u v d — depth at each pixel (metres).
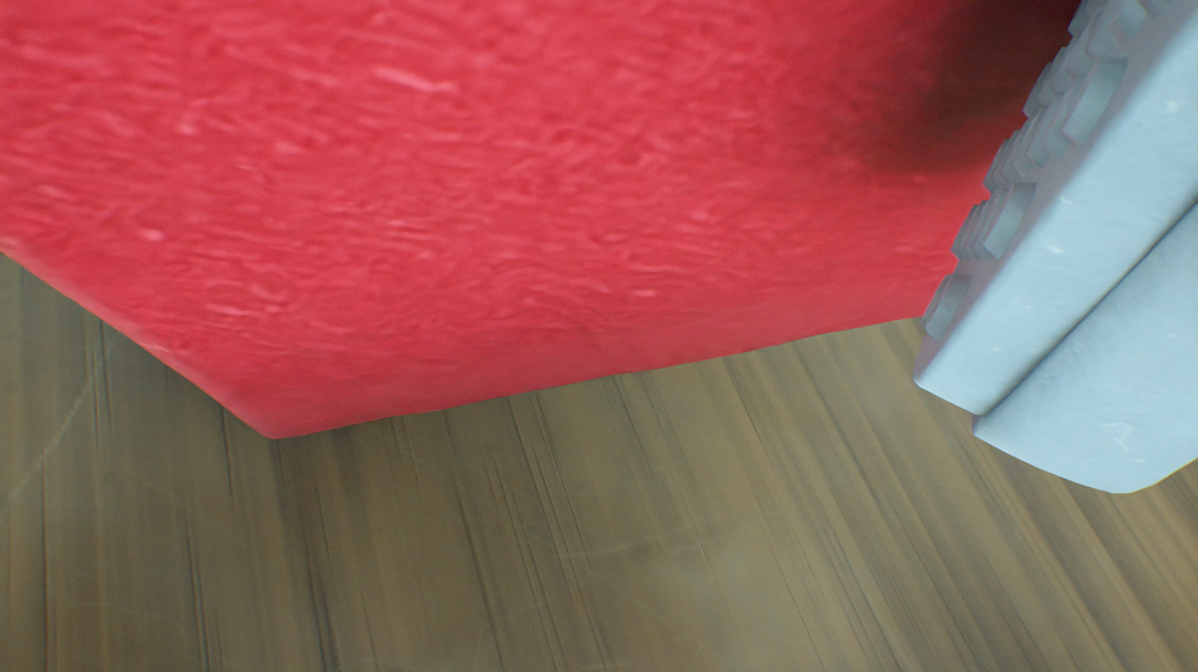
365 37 0.060
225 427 0.150
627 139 0.071
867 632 0.152
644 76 0.066
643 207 0.079
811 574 0.156
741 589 0.152
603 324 0.097
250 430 0.151
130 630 0.130
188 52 0.058
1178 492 0.182
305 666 0.132
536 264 0.085
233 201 0.071
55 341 0.153
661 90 0.067
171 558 0.137
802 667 0.146
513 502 0.153
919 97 0.072
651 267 0.088
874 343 0.189
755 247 0.088
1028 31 0.067
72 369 0.151
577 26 0.061
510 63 0.063
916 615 0.155
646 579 0.149
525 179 0.074
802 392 0.178
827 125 0.073
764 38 0.065
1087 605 0.163
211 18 0.056
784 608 0.151
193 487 0.143
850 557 0.159
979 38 0.067
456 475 0.153
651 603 0.147
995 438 0.057
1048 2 0.065
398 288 0.085
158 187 0.069
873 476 0.170
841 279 0.096
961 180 0.082
